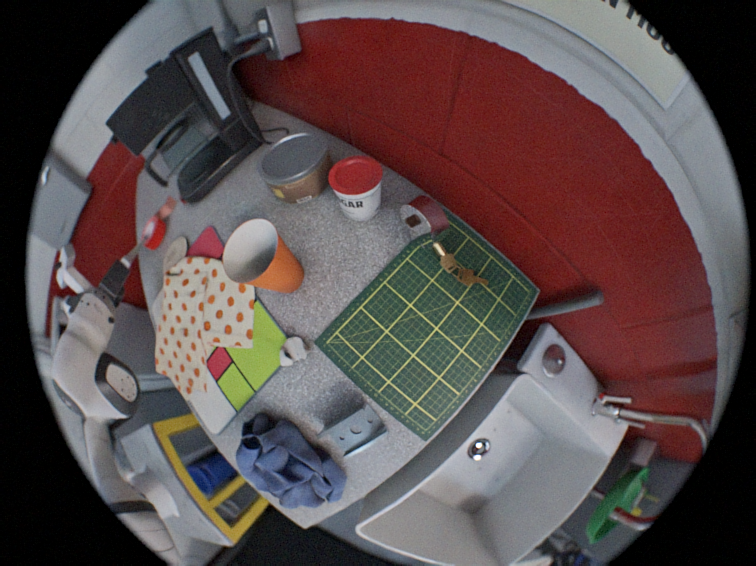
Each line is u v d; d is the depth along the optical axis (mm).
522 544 166
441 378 262
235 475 805
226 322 276
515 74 108
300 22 154
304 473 186
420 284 301
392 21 119
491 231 306
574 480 253
